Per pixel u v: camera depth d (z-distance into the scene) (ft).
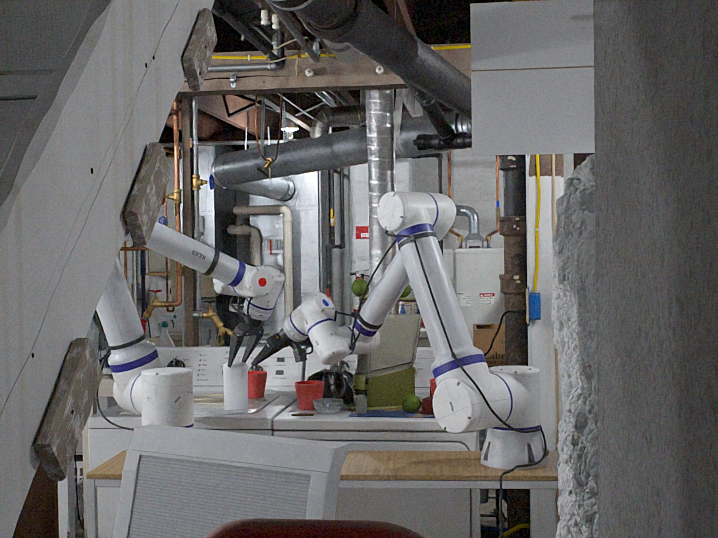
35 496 14.346
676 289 1.476
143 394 10.452
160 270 26.760
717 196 1.203
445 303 9.968
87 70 4.361
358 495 11.513
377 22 8.074
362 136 16.369
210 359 13.827
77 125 4.246
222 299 24.985
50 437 3.783
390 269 11.088
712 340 1.240
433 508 11.413
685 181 1.396
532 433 10.099
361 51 8.394
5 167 3.794
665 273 1.565
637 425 1.887
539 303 12.775
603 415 2.441
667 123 1.527
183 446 6.687
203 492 6.502
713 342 1.235
